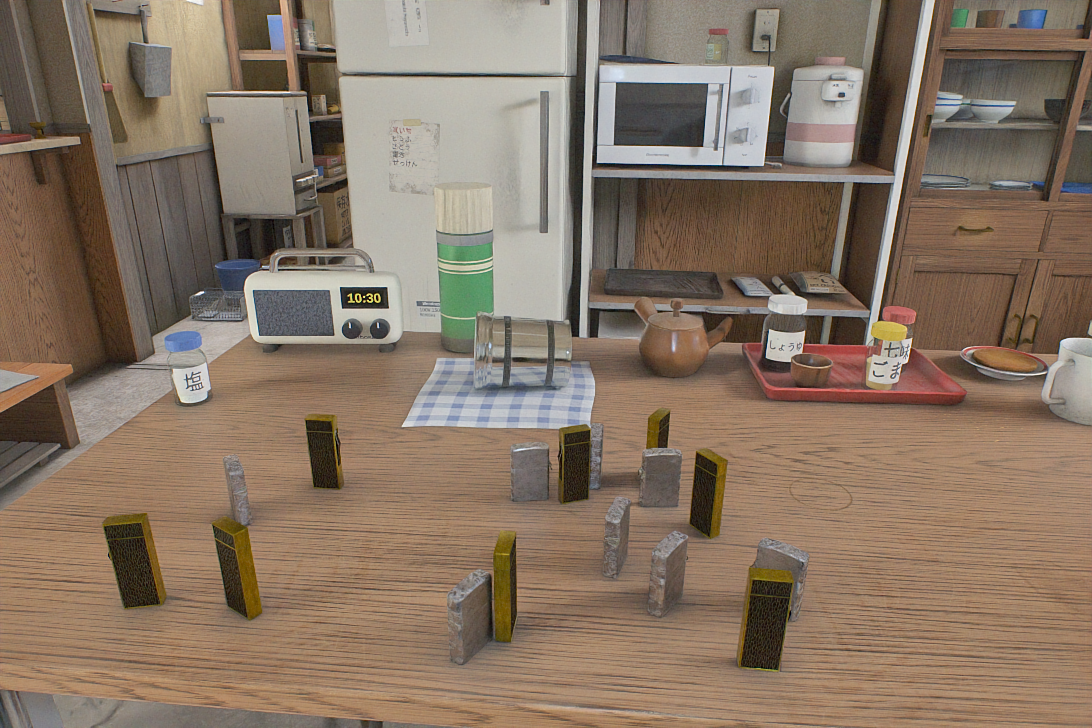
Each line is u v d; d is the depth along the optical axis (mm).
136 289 2871
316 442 693
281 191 3627
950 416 877
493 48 1756
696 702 471
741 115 1950
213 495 699
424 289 1995
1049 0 2171
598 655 510
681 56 2325
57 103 2545
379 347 1065
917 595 571
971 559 614
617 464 762
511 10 1722
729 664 502
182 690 489
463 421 850
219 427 834
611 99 1962
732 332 2649
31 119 2513
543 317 1996
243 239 3971
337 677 489
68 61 2489
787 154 2171
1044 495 710
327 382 958
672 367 966
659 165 2116
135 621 536
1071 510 685
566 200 2031
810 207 2465
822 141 2082
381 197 1912
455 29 1747
